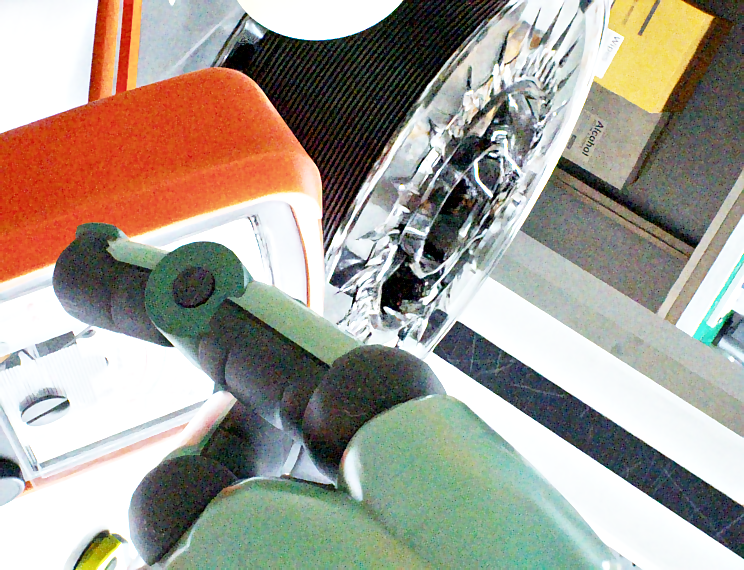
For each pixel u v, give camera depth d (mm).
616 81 2380
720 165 2933
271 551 140
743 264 2248
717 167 2937
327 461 156
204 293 168
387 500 143
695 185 2966
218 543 143
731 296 2269
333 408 155
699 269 2225
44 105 342
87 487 506
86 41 342
